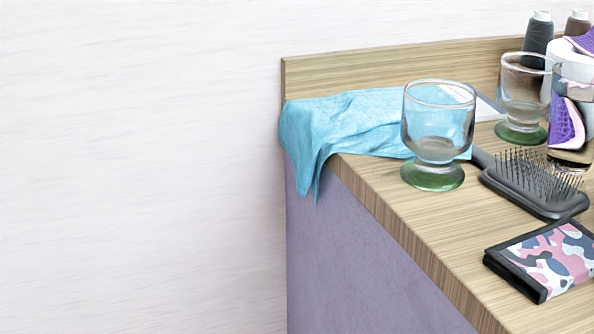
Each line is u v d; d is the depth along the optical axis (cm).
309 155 88.8
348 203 84.7
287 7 95.0
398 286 75.0
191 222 105.2
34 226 95.4
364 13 99.8
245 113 100.2
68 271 100.9
